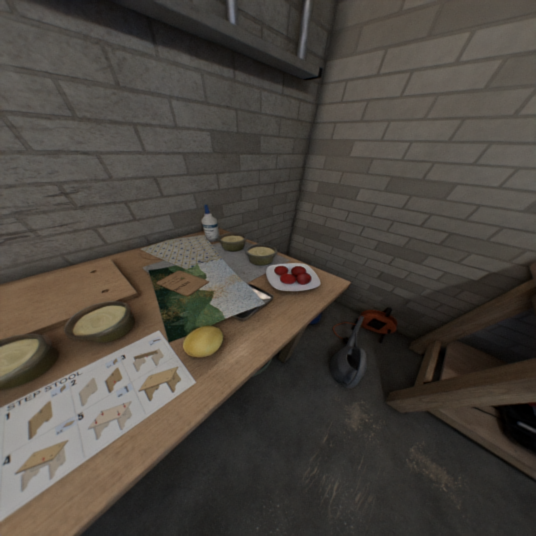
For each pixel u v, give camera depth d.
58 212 0.468
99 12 0.346
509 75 0.505
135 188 0.549
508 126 0.550
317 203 1.095
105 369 0.301
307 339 1.191
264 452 0.746
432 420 0.855
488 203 0.664
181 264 0.564
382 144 0.755
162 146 0.532
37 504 0.189
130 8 0.352
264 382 0.966
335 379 0.981
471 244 0.758
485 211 0.680
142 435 0.236
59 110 0.380
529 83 0.494
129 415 0.252
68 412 0.252
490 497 0.669
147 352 0.328
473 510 0.643
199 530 0.590
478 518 0.629
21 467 0.209
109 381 0.286
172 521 0.602
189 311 0.409
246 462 0.720
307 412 0.863
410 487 0.682
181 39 0.435
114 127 0.446
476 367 0.861
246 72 0.564
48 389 0.274
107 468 0.211
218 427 0.806
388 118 0.701
